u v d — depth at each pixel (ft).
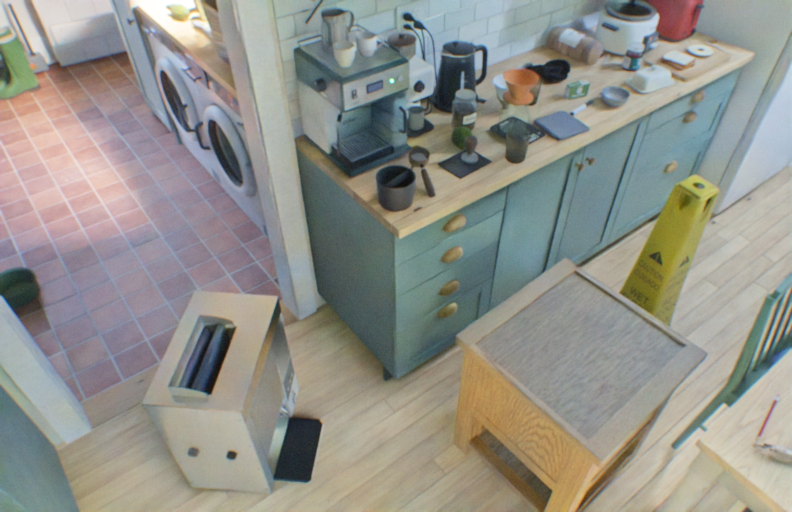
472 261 7.021
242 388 5.637
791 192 11.040
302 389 7.858
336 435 7.372
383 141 6.374
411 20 6.604
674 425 7.570
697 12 8.482
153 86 11.260
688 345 5.733
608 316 6.034
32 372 6.335
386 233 5.897
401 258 6.072
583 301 6.177
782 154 10.699
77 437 7.283
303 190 7.250
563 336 5.842
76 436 7.263
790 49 8.264
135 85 13.577
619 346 5.763
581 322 5.973
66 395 6.879
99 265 9.432
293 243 7.665
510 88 6.396
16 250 9.651
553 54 8.366
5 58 12.637
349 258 7.015
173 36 8.558
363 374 8.025
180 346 5.979
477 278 7.346
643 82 7.539
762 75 8.712
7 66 13.140
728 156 9.684
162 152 11.684
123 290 9.057
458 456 7.193
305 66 5.856
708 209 6.270
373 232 6.137
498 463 6.764
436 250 6.395
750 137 9.256
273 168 6.758
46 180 10.987
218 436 5.868
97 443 7.253
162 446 7.235
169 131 12.224
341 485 6.915
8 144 11.802
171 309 8.808
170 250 9.706
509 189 6.603
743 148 9.423
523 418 5.726
